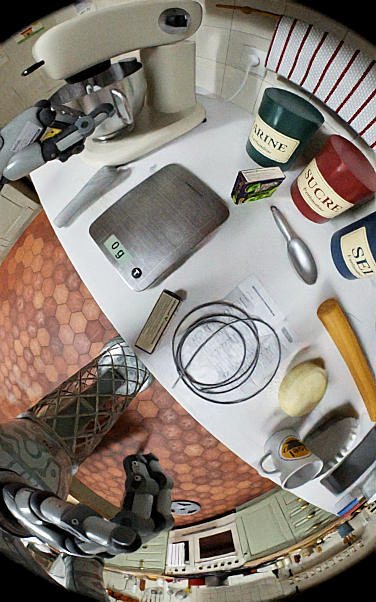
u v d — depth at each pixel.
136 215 0.294
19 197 0.911
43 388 1.184
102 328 1.202
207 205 0.294
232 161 0.316
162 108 0.275
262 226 0.311
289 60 0.087
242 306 0.304
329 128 0.195
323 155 0.180
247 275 0.307
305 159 0.318
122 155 0.287
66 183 0.317
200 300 0.306
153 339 0.232
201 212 0.294
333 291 0.306
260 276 0.307
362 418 0.292
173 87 0.213
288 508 0.736
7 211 0.901
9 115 0.404
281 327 0.302
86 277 0.309
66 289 1.213
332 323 0.263
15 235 1.174
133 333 0.305
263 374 0.300
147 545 0.758
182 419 1.176
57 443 0.258
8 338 1.201
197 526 0.991
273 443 0.270
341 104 0.105
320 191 0.229
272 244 0.309
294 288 0.306
